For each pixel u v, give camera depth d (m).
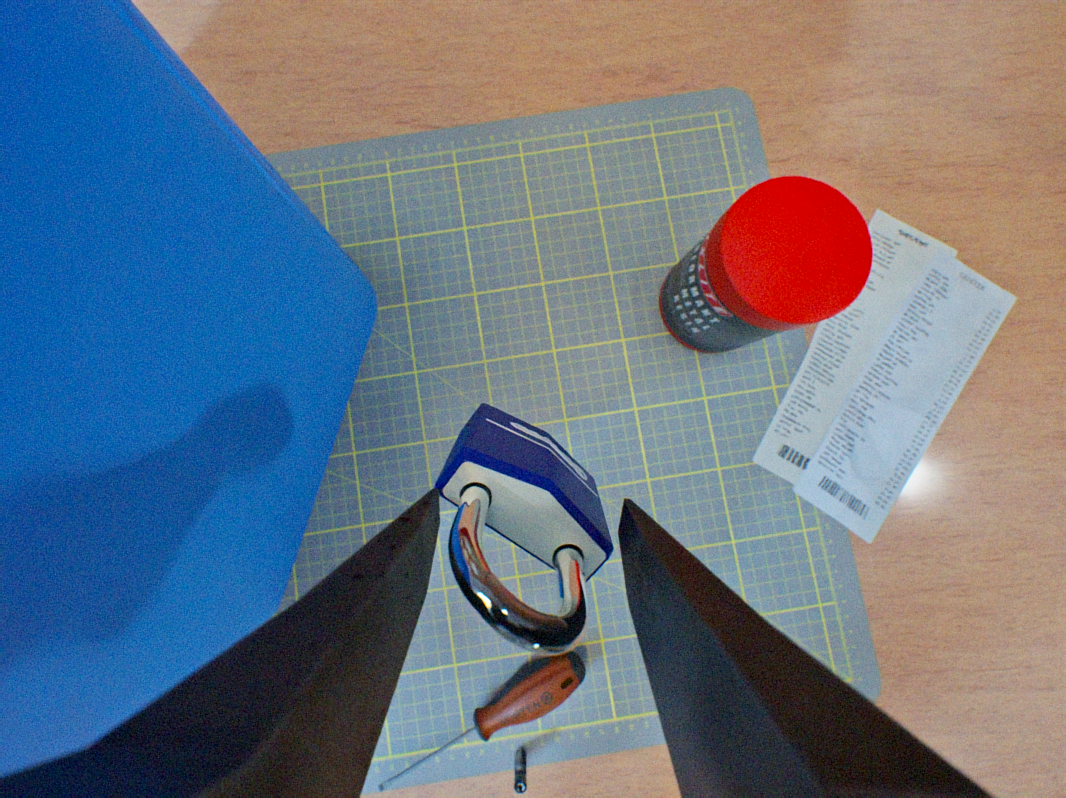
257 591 0.241
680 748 0.066
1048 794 0.272
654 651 0.074
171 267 0.125
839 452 0.289
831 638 0.278
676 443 0.290
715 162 0.308
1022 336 0.299
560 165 0.308
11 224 0.085
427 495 0.091
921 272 0.303
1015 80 0.317
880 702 0.277
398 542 0.074
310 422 0.244
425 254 0.302
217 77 0.317
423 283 0.300
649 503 0.286
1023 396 0.295
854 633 0.278
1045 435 0.293
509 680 0.276
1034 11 0.322
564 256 0.302
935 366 0.297
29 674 0.118
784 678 0.051
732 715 0.053
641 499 0.286
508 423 0.120
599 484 0.287
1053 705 0.277
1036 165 0.311
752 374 0.294
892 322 0.299
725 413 0.291
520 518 0.095
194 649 0.195
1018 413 0.294
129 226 0.109
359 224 0.304
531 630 0.067
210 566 0.188
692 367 0.294
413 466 0.288
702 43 0.320
